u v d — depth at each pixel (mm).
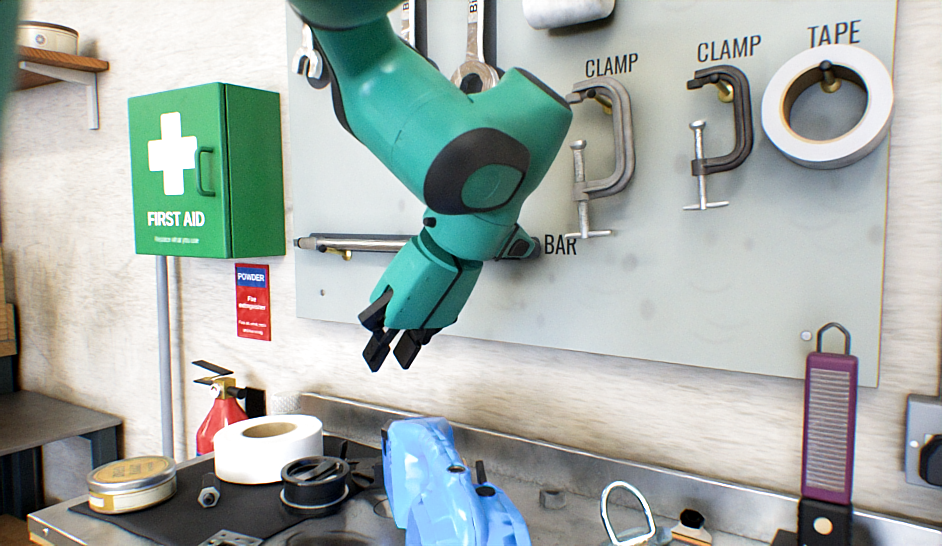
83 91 1615
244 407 1359
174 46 1397
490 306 963
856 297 703
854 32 686
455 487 627
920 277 698
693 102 781
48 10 1678
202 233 1177
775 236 743
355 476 950
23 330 1897
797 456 779
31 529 867
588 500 896
